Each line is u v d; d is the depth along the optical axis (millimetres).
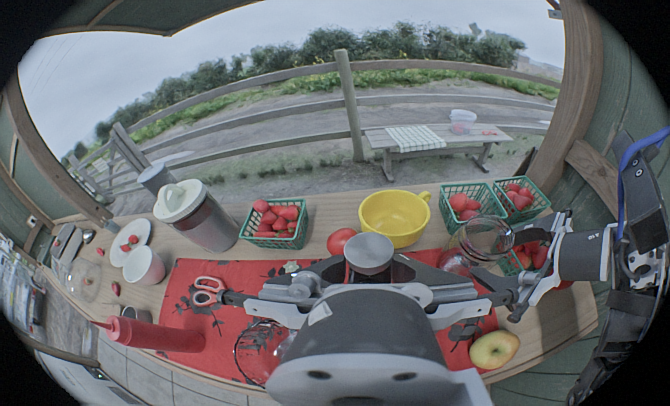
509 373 126
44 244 437
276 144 1886
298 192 1814
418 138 1403
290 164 2167
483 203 356
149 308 297
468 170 1694
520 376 258
